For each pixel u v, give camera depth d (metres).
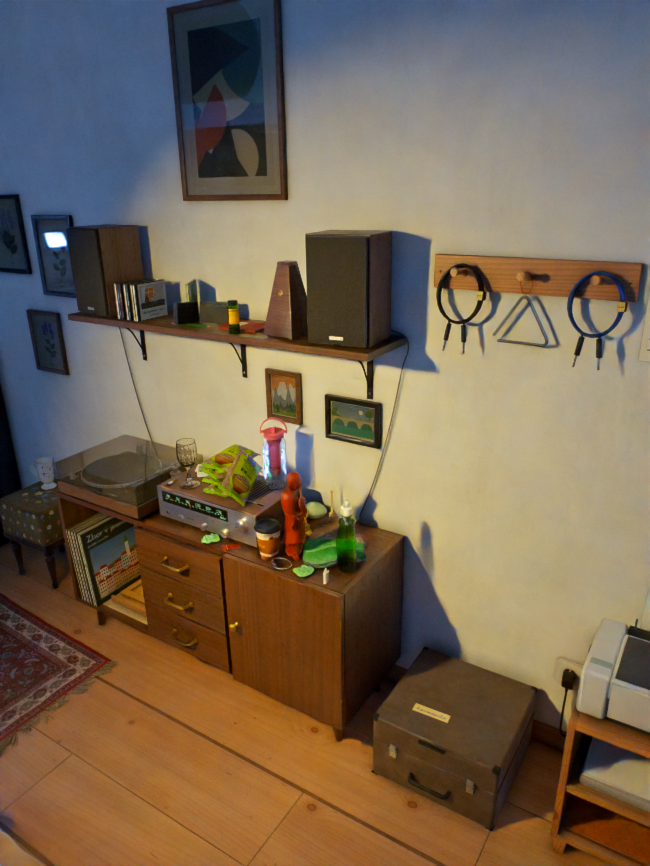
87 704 2.292
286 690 2.078
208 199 2.123
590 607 1.872
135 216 2.346
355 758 2.059
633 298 1.542
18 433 3.234
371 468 2.136
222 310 2.134
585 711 1.596
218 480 2.131
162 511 2.251
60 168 2.477
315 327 1.812
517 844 1.777
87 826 1.850
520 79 1.539
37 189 2.585
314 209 1.946
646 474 1.671
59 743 2.131
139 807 1.906
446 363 1.874
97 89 2.253
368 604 1.985
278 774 2.008
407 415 1.999
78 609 2.813
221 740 2.135
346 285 1.728
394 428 2.039
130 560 2.697
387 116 1.739
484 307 1.762
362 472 2.161
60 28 2.256
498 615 2.051
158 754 2.085
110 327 2.610
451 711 1.938
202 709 2.264
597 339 1.575
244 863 1.741
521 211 1.633
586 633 1.905
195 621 2.224
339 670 1.915
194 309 2.143
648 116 1.425
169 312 2.349
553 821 1.714
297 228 1.999
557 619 1.942
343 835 1.813
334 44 1.753
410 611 2.238
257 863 1.741
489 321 1.767
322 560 1.979
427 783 1.894
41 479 2.987
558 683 2.011
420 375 1.932
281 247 2.052
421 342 1.896
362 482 2.174
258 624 2.048
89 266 2.239
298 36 1.801
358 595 1.912
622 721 1.545
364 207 1.858
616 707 1.542
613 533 1.767
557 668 1.983
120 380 2.680
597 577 1.832
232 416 2.400
